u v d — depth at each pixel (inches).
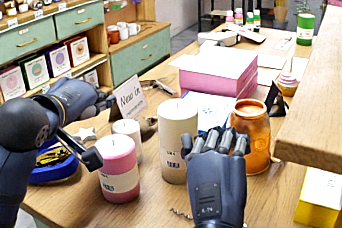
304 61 41.41
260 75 37.80
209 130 17.01
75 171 22.94
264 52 45.32
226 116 26.05
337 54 17.31
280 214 19.17
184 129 20.00
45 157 23.10
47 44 75.85
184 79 30.84
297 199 20.15
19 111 14.30
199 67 30.61
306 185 18.54
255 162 22.12
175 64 42.23
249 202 20.34
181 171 21.63
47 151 24.11
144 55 113.96
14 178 14.69
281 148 10.41
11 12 68.28
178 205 20.53
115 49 99.05
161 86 35.21
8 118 14.12
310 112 11.70
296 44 48.43
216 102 28.22
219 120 25.56
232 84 28.46
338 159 9.44
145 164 24.44
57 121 16.80
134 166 20.28
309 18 45.40
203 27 176.47
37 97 17.67
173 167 21.53
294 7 135.69
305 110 11.85
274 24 99.28
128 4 124.62
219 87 29.29
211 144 15.72
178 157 21.01
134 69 110.43
